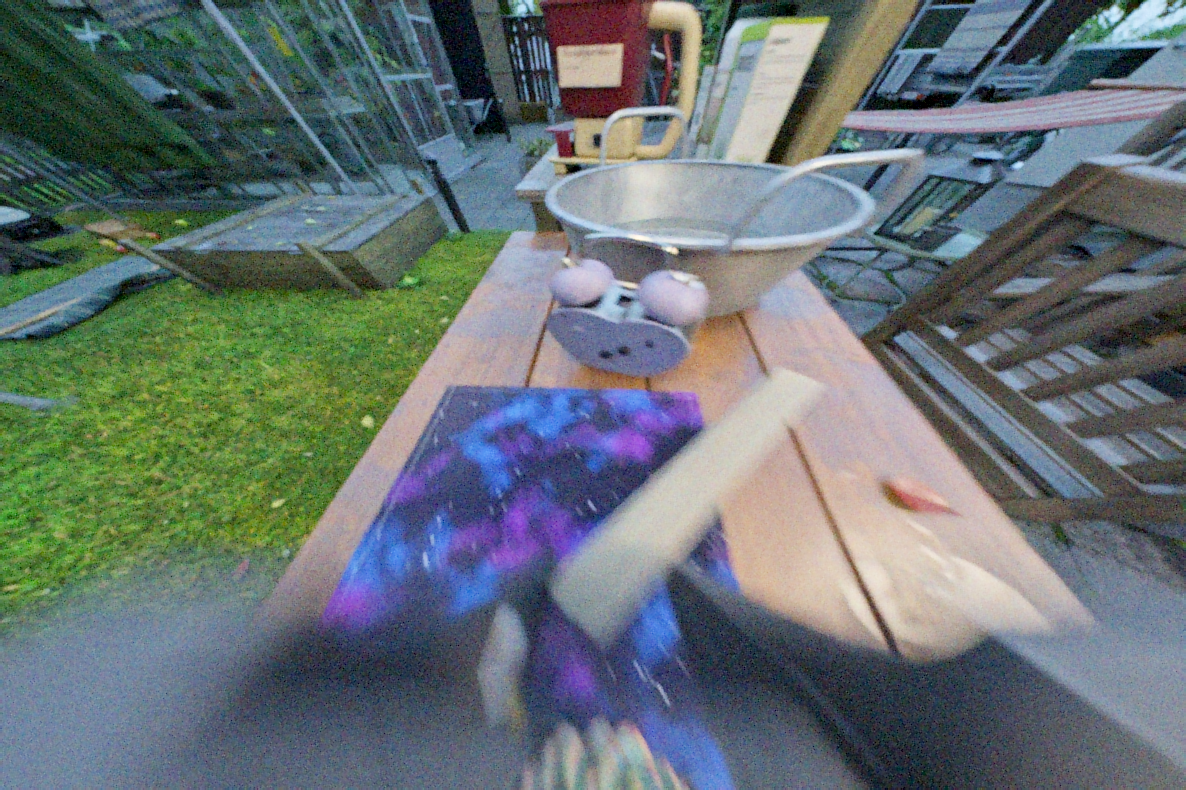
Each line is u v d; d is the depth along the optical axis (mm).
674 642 150
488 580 170
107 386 1219
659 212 439
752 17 410
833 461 217
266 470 974
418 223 1969
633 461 219
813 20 337
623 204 417
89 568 788
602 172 372
